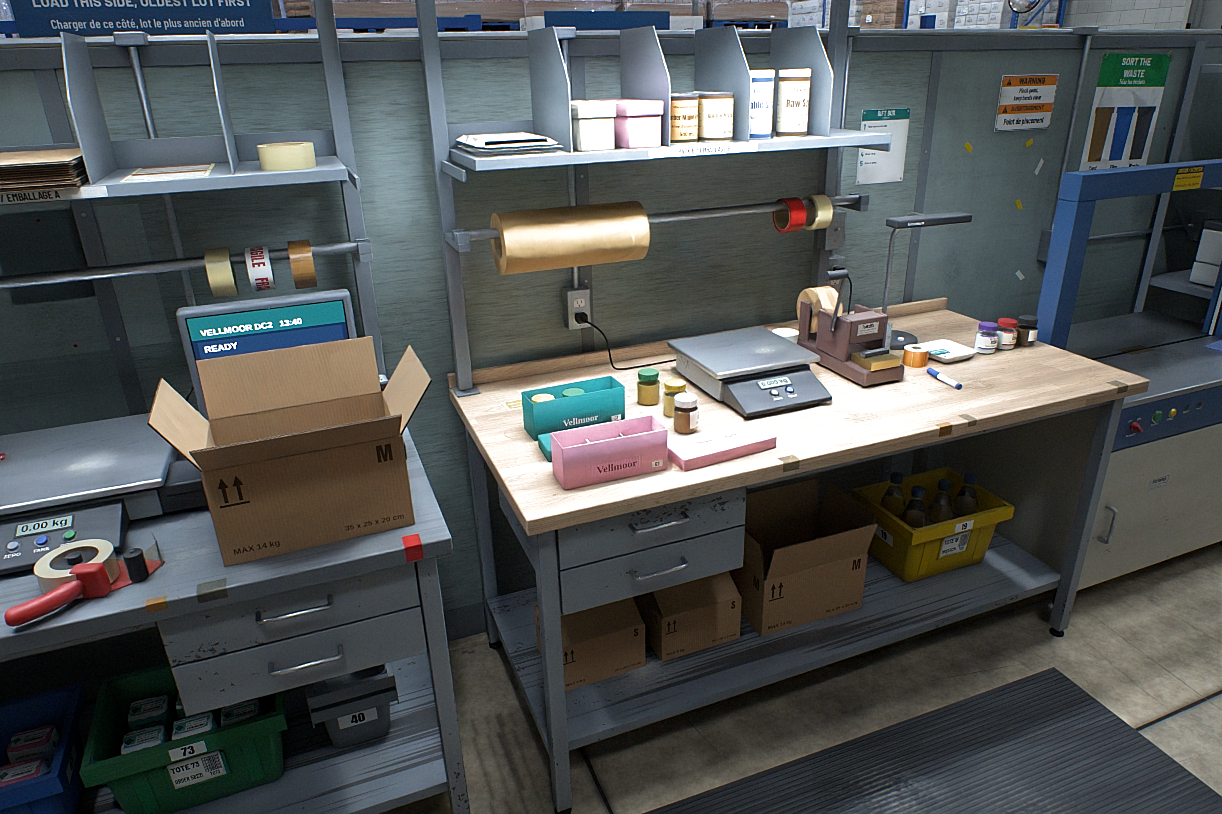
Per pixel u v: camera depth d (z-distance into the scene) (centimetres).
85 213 181.1
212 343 172.3
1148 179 244.0
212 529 157.8
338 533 152.1
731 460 180.2
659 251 240.0
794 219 221.4
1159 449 249.9
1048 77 272.0
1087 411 242.7
